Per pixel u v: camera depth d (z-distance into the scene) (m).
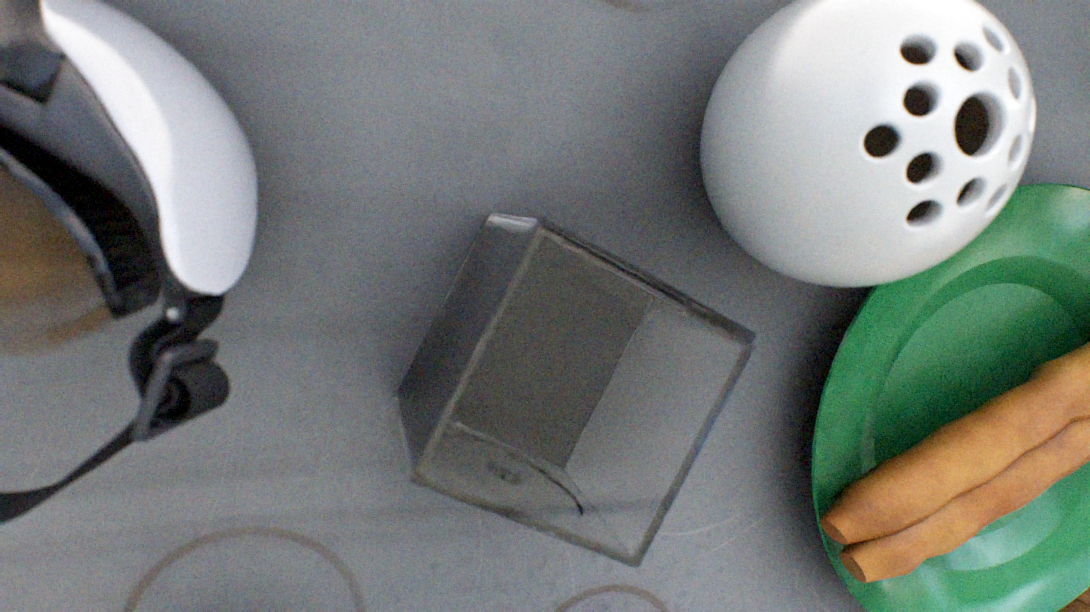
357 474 0.252
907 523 0.274
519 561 0.276
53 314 0.217
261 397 0.238
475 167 0.243
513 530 0.273
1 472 0.221
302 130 0.226
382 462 0.254
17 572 0.228
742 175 0.207
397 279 0.243
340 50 0.224
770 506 0.304
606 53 0.248
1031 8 0.292
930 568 0.319
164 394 0.158
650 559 0.293
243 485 0.242
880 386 0.299
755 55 0.204
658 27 0.251
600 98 0.250
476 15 0.233
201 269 0.158
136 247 0.177
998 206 0.198
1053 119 0.306
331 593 0.258
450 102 0.236
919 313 0.293
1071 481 0.340
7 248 0.210
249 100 0.220
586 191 0.255
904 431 0.310
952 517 0.275
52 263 0.213
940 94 0.177
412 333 0.248
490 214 0.247
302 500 0.249
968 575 0.326
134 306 0.164
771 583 0.313
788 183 0.196
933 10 0.182
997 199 0.198
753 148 0.201
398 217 0.239
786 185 0.196
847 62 0.183
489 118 0.241
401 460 0.256
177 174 0.155
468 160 0.242
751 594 0.311
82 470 0.158
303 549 0.252
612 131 0.254
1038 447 0.287
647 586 0.295
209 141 0.169
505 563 0.275
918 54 0.236
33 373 0.218
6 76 0.144
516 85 0.241
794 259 0.214
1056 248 0.302
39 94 0.145
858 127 0.181
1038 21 0.294
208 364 0.174
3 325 0.214
